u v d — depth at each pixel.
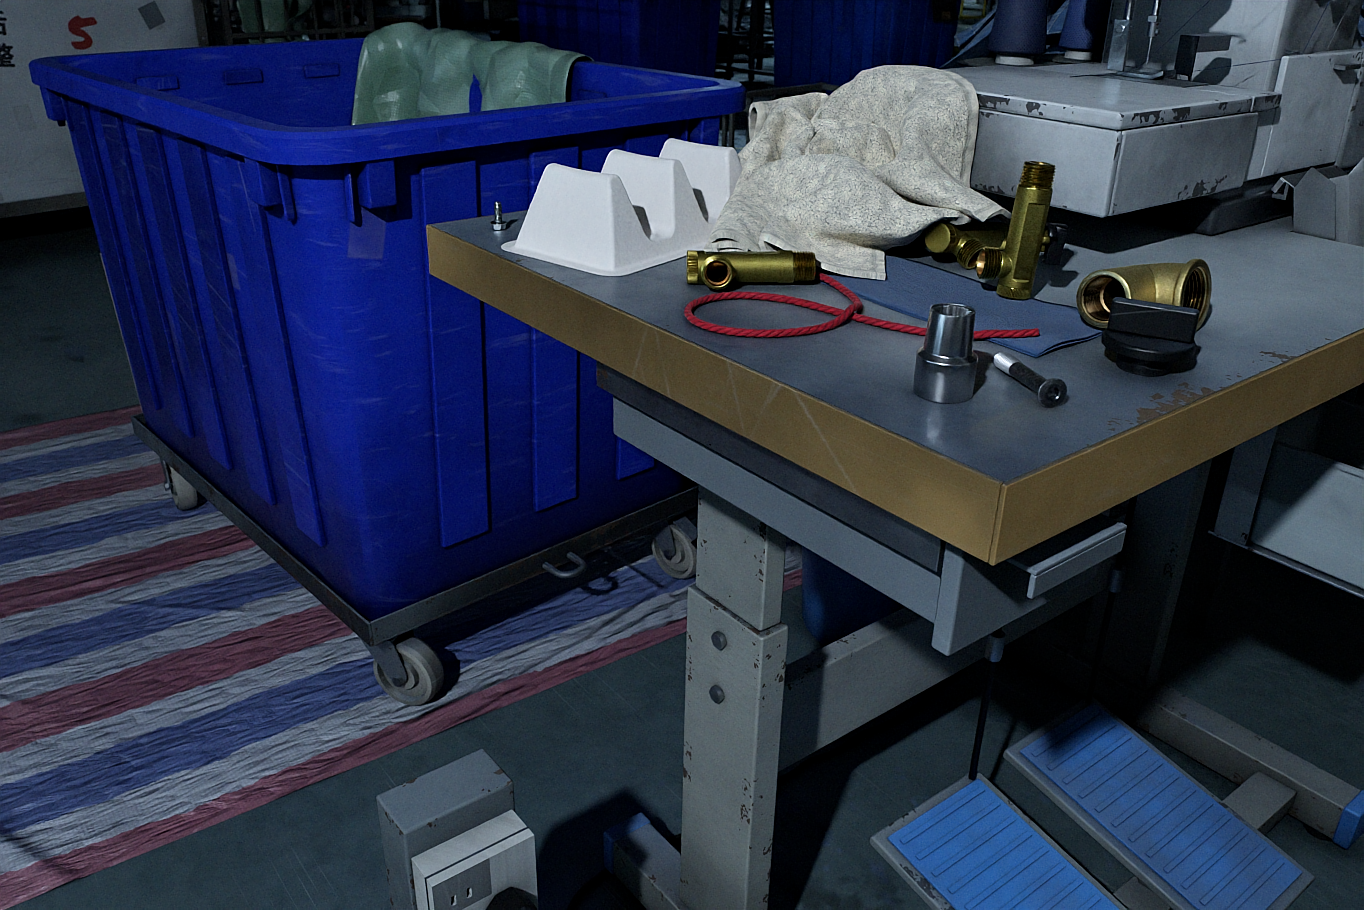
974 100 0.790
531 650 1.629
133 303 1.749
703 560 0.946
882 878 1.244
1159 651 1.441
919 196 0.765
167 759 1.398
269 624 1.676
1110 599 1.253
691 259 0.708
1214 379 0.581
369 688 1.539
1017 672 1.600
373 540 1.379
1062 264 0.783
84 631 1.648
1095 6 1.114
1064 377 0.579
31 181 3.374
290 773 1.380
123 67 1.796
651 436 0.731
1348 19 0.988
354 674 1.568
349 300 1.227
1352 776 1.405
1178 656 1.641
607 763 1.410
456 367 1.344
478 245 0.801
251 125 1.141
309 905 1.193
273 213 1.224
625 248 0.750
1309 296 0.724
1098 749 1.258
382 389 1.293
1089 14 1.118
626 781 1.381
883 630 1.151
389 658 1.469
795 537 0.636
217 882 1.219
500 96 1.843
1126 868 1.261
